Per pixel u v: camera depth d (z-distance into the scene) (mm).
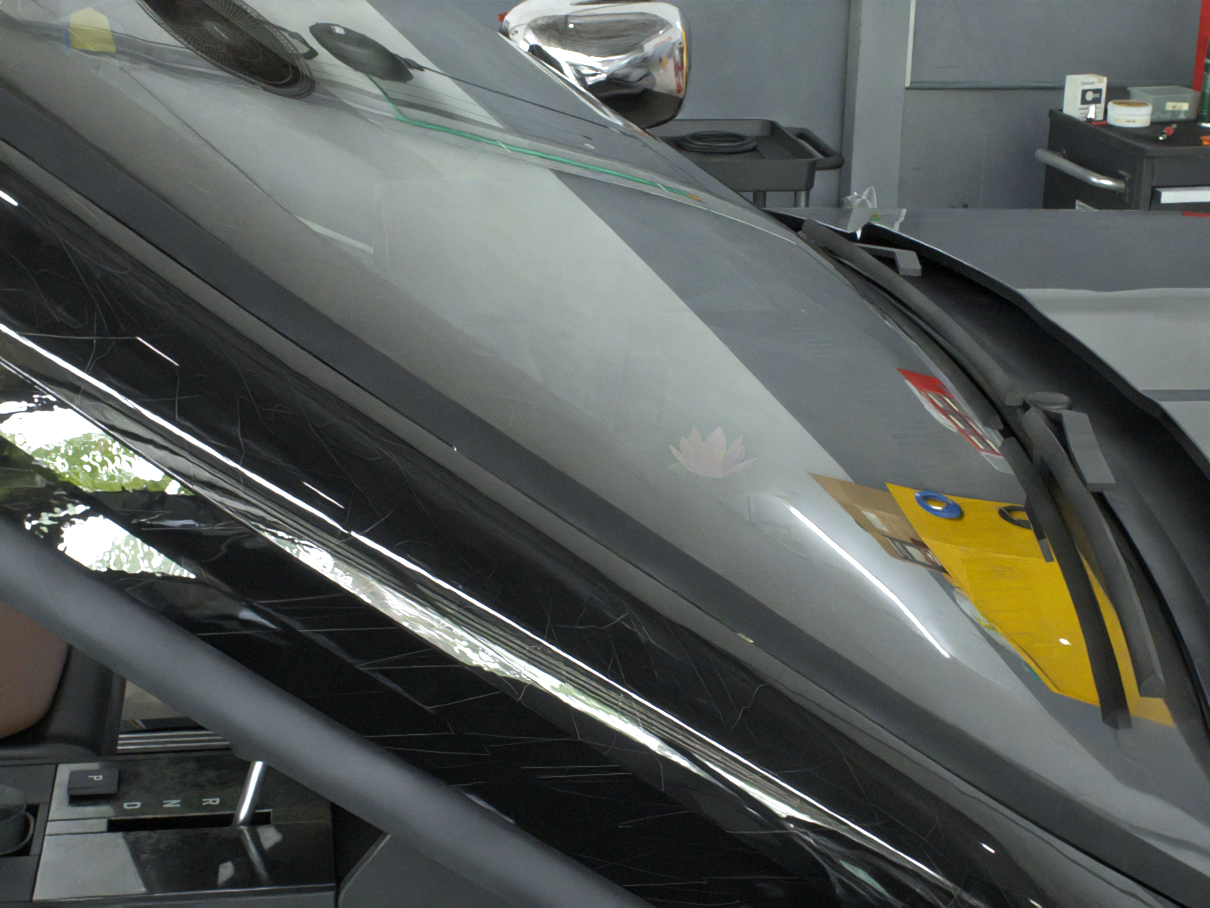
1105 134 4687
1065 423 1550
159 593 878
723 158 4725
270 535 832
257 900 1659
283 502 834
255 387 847
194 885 1670
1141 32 5257
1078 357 1878
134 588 877
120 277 846
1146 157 4526
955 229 2160
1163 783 1056
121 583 876
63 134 891
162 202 898
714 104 5160
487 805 901
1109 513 1467
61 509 873
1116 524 1447
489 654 845
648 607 883
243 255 909
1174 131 4785
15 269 827
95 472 840
